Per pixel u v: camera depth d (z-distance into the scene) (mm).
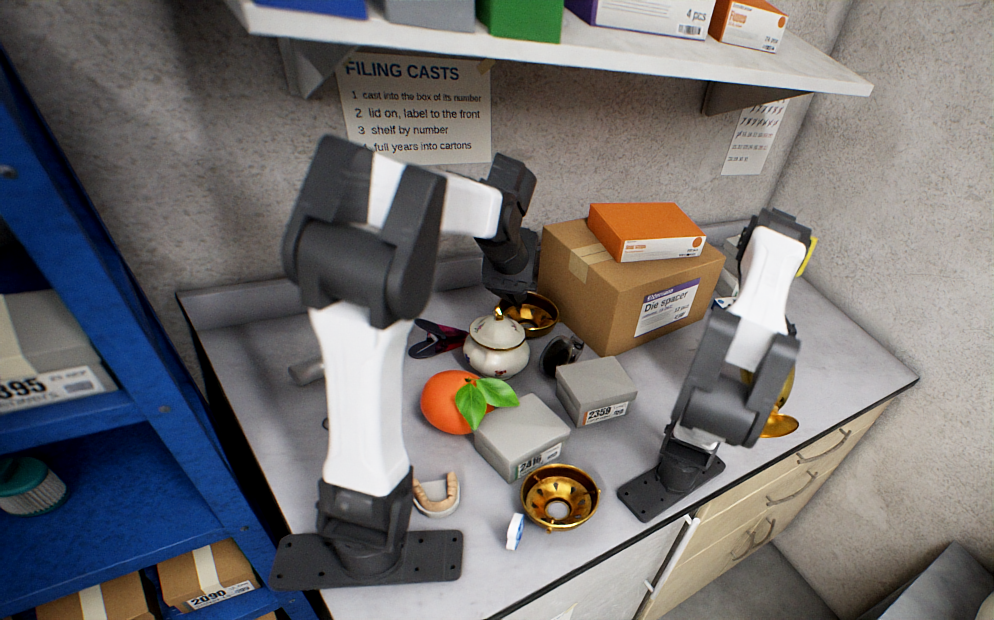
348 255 410
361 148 416
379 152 776
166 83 593
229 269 764
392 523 575
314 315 436
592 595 1008
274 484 674
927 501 1446
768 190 1427
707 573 1534
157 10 551
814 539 1825
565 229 957
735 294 1246
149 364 514
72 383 506
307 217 408
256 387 750
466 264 981
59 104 556
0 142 358
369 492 542
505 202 622
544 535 745
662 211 1018
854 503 1636
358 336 445
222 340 781
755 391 501
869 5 1113
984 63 1008
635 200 1156
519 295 820
